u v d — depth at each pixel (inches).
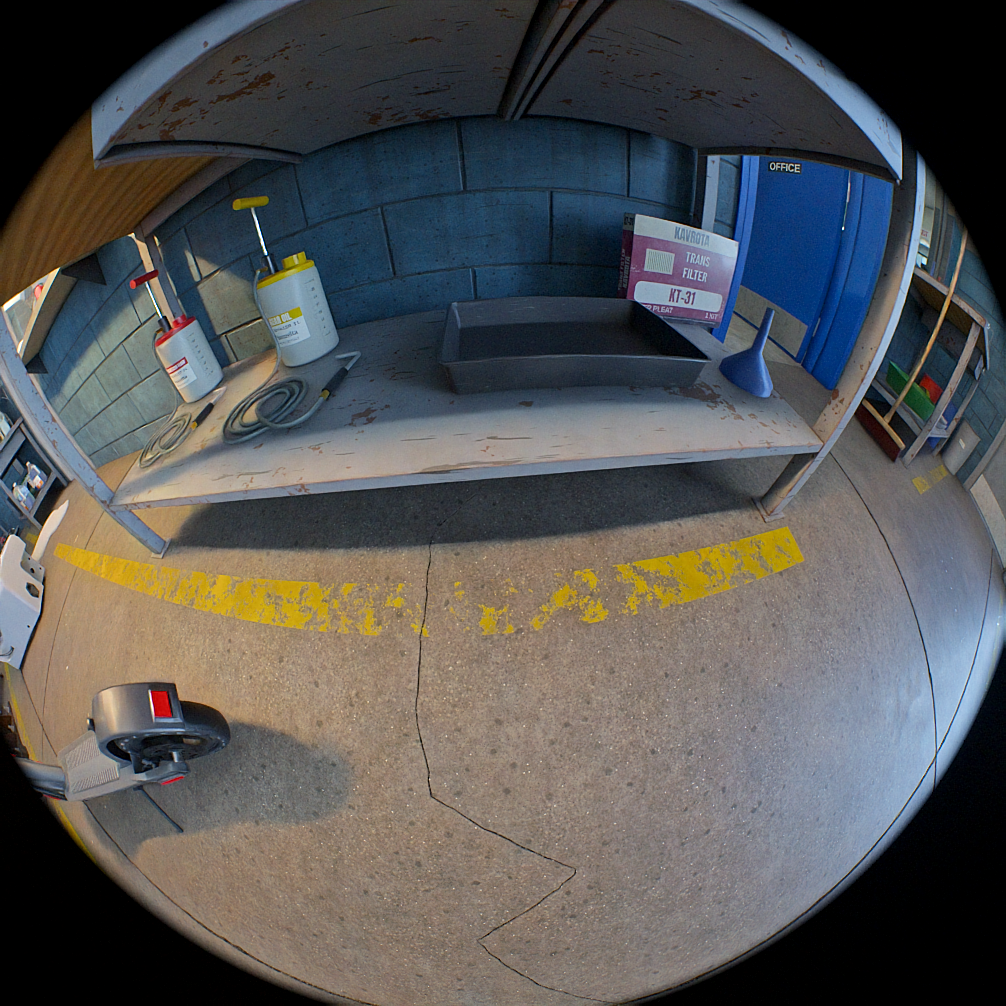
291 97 4.25
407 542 20.70
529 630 16.16
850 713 6.18
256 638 15.83
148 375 26.91
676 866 4.72
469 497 22.94
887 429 19.55
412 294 27.43
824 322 28.81
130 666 11.80
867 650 8.39
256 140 6.77
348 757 11.28
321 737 11.92
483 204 20.69
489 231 22.84
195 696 12.03
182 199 10.94
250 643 15.54
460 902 5.04
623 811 8.35
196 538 21.77
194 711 8.11
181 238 15.41
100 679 9.34
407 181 18.30
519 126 14.36
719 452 12.68
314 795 9.29
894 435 18.10
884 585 10.71
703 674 12.63
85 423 27.95
